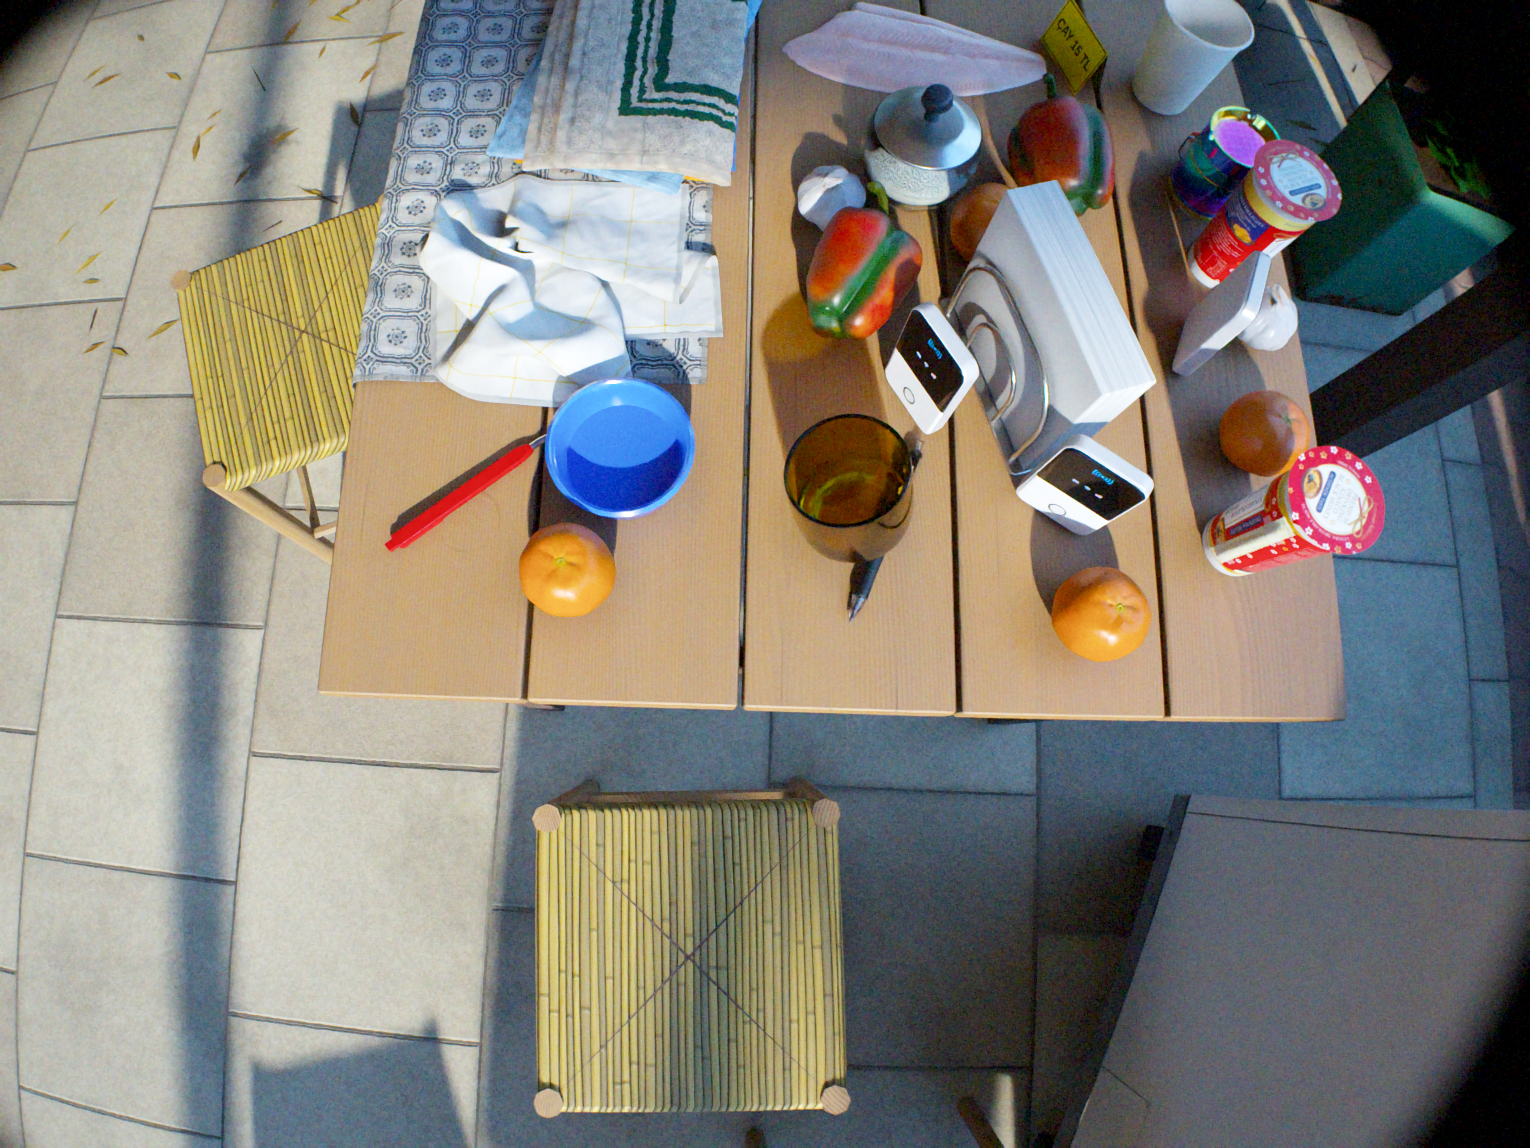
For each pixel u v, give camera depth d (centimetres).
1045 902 111.1
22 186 136.9
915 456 54.7
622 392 54.9
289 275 90.8
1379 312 127.1
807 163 60.7
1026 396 51.7
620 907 77.6
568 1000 76.0
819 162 60.7
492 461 56.5
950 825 113.3
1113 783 114.0
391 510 55.9
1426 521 120.7
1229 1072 72.6
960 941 110.4
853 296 52.4
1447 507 121.1
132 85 140.6
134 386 127.7
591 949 76.9
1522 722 114.2
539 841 79.0
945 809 113.7
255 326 89.6
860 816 113.7
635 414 56.1
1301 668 53.1
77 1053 108.0
